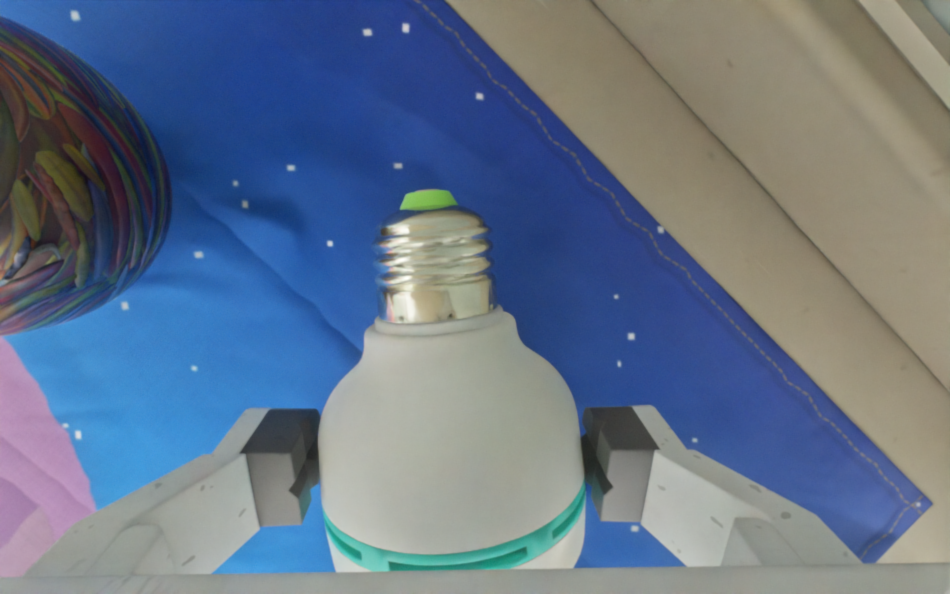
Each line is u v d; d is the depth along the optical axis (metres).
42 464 0.129
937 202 0.093
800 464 0.140
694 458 0.080
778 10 0.087
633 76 0.129
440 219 0.084
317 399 0.131
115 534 0.062
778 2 0.086
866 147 0.095
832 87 0.090
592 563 0.139
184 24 0.121
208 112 0.123
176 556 0.072
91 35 0.120
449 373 0.081
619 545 0.139
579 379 0.134
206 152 0.124
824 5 0.085
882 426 0.141
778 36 0.091
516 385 0.083
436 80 0.125
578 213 0.130
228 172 0.125
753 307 0.136
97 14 0.120
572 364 0.134
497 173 0.128
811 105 0.097
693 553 0.079
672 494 0.081
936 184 0.091
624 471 0.084
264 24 0.122
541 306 0.132
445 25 0.124
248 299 0.128
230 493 0.079
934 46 0.082
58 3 0.119
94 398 0.128
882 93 0.087
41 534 0.131
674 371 0.135
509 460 0.075
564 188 0.129
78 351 0.127
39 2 0.119
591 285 0.132
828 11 0.085
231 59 0.122
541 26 0.126
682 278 0.133
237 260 0.127
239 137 0.124
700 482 0.075
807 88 0.095
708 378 0.136
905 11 0.082
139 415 0.129
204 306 0.127
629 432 0.088
